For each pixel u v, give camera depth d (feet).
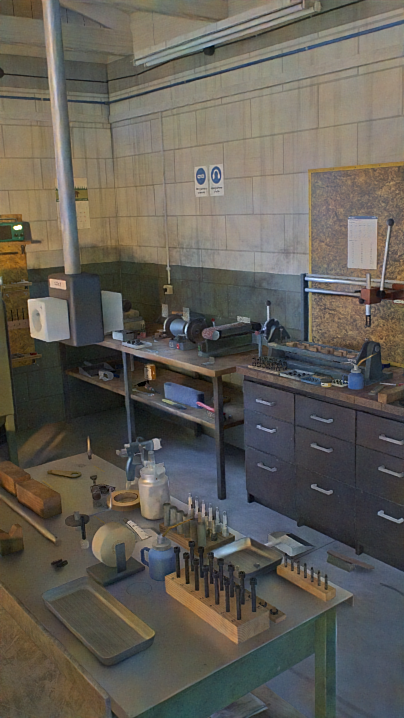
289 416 12.453
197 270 17.239
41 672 4.834
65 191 3.727
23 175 18.019
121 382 17.633
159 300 18.841
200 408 15.124
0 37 15.843
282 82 13.725
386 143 12.184
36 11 17.726
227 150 15.582
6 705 4.526
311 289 13.705
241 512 13.557
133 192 18.971
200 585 5.639
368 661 9.071
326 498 12.045
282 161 14.279
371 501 11.218
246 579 5.917
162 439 17.946
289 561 6.242
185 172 16.952
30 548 6.676
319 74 12.951
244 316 16.083
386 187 12.258
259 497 13.647
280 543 12.015
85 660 4.994
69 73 18.345
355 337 13.414
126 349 15.996
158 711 4.868
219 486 14.105
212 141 15.946
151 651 5.064
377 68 12.073
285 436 12.631
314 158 13.568
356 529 11.593
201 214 16.724
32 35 16.285
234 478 15.233
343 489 11.678
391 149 12.122
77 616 5.512
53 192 18.596
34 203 18.317
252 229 15.357
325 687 5.823
